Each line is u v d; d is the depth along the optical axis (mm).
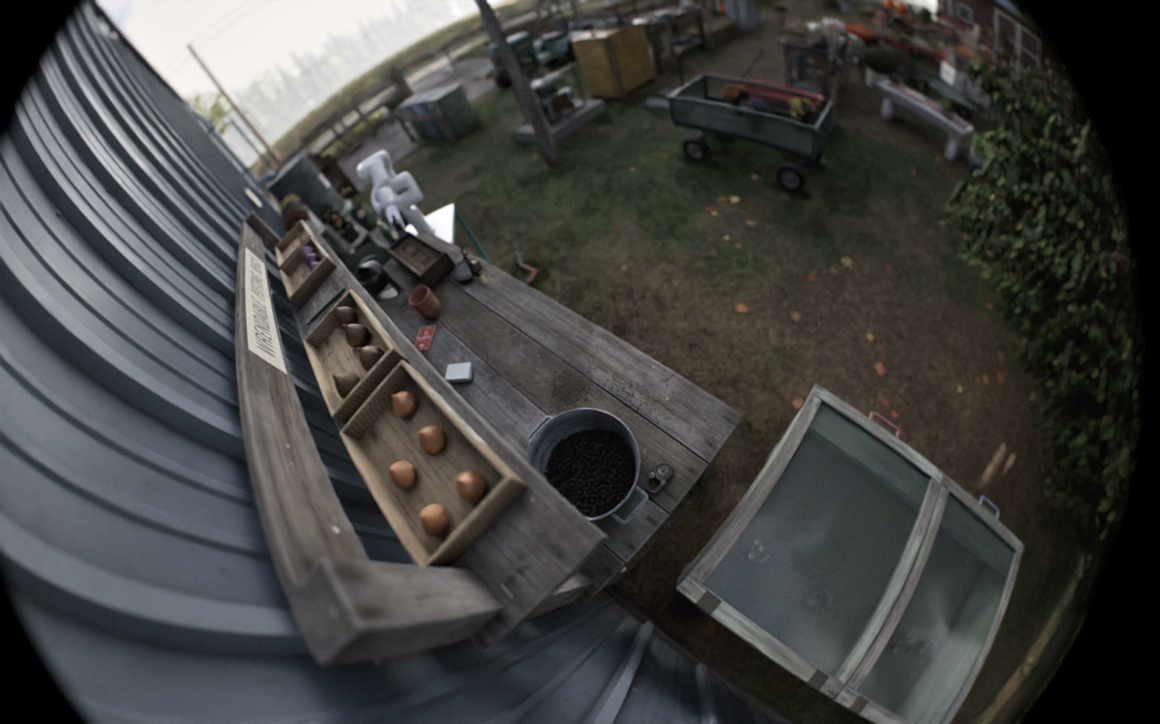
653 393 966
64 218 157
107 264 275
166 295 410
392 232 2756
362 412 547
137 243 398
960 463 1036
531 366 1140
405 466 479
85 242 218
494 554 413
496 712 332
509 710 347
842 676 457
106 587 73
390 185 1770
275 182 2701
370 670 273
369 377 581
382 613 216
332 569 216
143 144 547
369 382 586
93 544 91
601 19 5298
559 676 513
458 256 1569
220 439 362
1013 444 854
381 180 1560
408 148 5499
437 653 385
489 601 361
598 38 3143
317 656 176
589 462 912
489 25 2109
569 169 3272
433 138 5245
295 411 471
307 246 1069
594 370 1061
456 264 1543
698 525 1500
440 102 4183
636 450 791
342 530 340
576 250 2639
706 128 2366
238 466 377
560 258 2632
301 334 836
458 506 453
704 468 823
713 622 1244
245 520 315
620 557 782
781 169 2178
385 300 1602
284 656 202
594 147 3378
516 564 399
